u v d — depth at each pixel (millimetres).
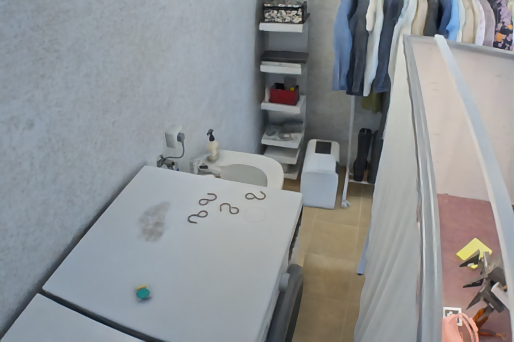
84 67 1022
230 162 1921
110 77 1148
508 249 469
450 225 1576
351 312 2013
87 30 1005
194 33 1673
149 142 1441
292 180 3101
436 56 1437
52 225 974
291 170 3089
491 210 1616
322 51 2727
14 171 824
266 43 2847
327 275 2263
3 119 772
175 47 1525
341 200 2850
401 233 705
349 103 2880
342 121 2988
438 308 427
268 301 839
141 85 1328
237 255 964
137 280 906
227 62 2136
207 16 1778
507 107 1409
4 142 784
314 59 2784
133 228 1067
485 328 1098
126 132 1280
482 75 1390
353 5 2407
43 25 842
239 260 950
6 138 788
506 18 1659
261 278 896
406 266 582
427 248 518
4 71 753
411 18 1887
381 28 1967
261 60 2631
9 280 820
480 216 1595
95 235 1046
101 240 1029
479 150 696
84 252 990
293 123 3014
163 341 763
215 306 833
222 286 882
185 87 1672
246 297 851
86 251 993
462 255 1396
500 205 551
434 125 1601
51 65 896
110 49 1123
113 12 1102
